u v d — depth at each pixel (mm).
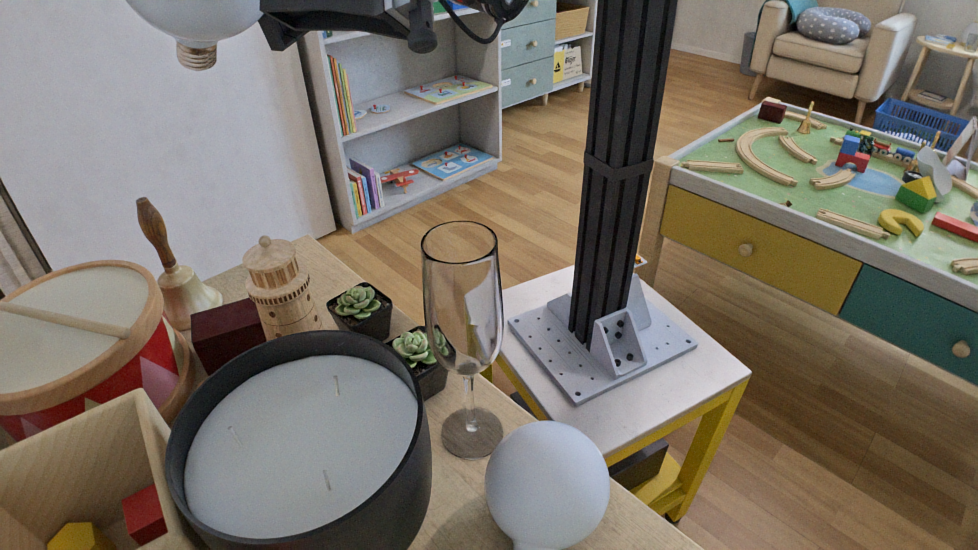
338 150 1744
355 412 345
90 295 483
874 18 2811
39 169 1215
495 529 402
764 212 1176
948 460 1104
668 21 527
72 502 358
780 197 1216
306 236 753
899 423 1203
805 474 1113
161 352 480
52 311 464
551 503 335
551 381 765
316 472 308
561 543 344
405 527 307
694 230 1345
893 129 2520
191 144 1473
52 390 382
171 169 1462
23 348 422
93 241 1386
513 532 349
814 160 1357
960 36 2686
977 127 1210
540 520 336
